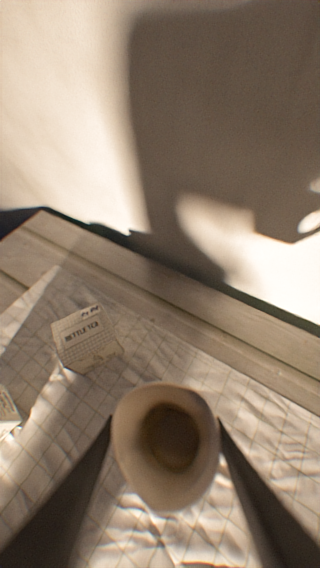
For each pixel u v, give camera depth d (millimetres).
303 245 346
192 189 380
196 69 252
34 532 84
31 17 308
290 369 415
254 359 429
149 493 137
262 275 446
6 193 871
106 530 314
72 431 382
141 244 609
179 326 476
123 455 147
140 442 179
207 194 371
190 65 252
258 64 222
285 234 349
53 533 83
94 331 385
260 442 357
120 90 317
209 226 423
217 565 290
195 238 471
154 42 254
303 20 188
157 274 556
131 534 310
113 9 252
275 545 79
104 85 325
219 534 305
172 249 547
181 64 256
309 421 369
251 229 376
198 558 294
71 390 418
